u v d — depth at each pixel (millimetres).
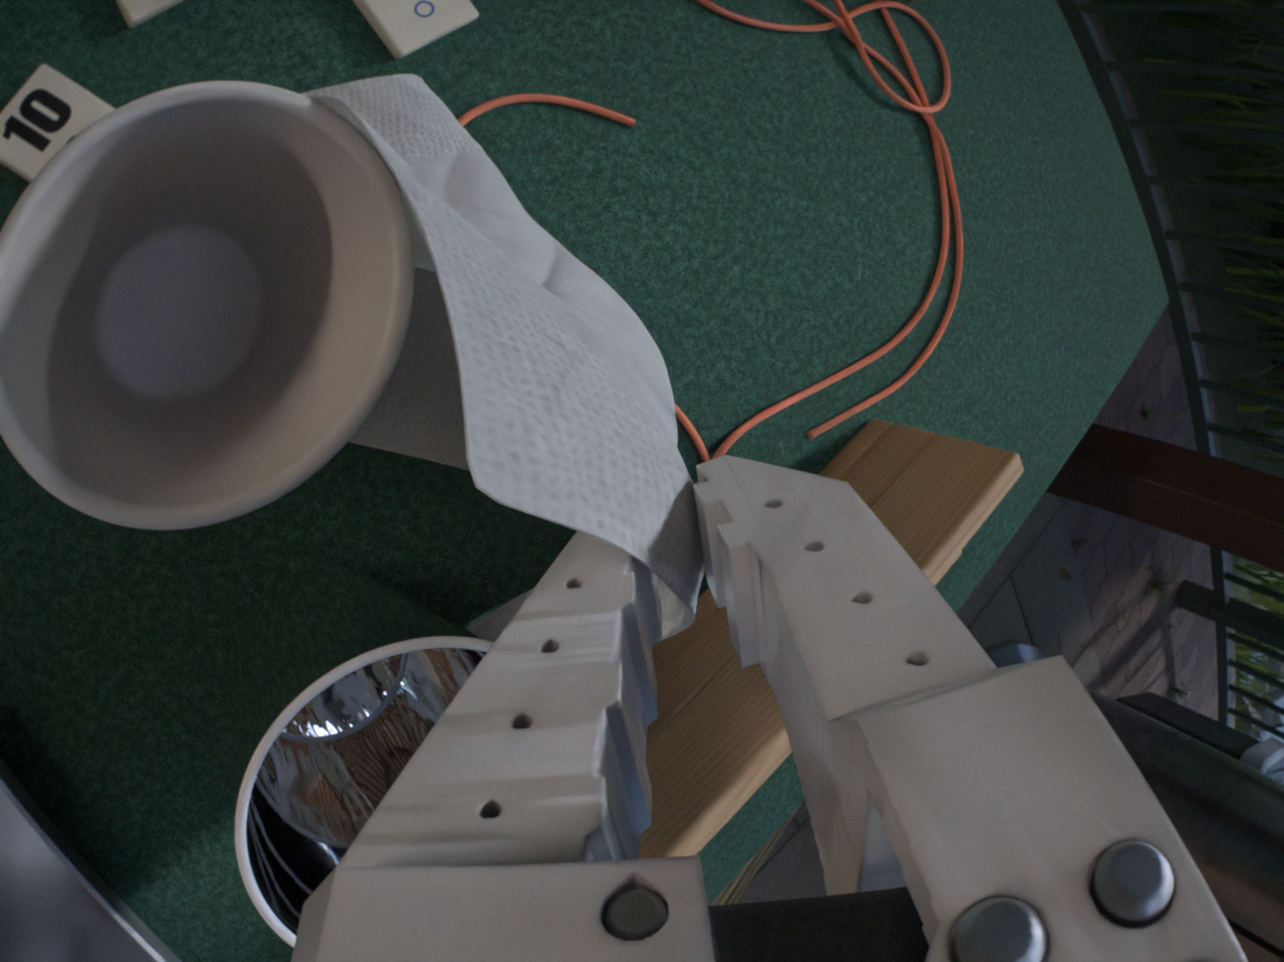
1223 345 1315
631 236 249
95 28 139
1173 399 1696
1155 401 1646
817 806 85
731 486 103
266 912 152
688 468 290
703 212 258
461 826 70
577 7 208
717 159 253
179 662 221
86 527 195
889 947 54
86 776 214
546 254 216
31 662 196
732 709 265
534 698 81
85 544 196
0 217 149
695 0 225
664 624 133
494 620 246
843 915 57
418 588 254
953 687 63
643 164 241
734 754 253
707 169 252
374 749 247
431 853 68
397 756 241
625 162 238
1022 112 315
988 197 321
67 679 203
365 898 59
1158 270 413
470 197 209
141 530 204
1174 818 1120
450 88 202
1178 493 1077
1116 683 1928
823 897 58
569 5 207
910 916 56
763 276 278
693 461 290
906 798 54
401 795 74
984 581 1466
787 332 291
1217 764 1159
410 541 248
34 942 203
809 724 81
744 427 292
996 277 338
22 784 203
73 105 143
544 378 92
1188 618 2103
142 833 229
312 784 228
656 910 55
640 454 100
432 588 257
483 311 89
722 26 233
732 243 267
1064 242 357
